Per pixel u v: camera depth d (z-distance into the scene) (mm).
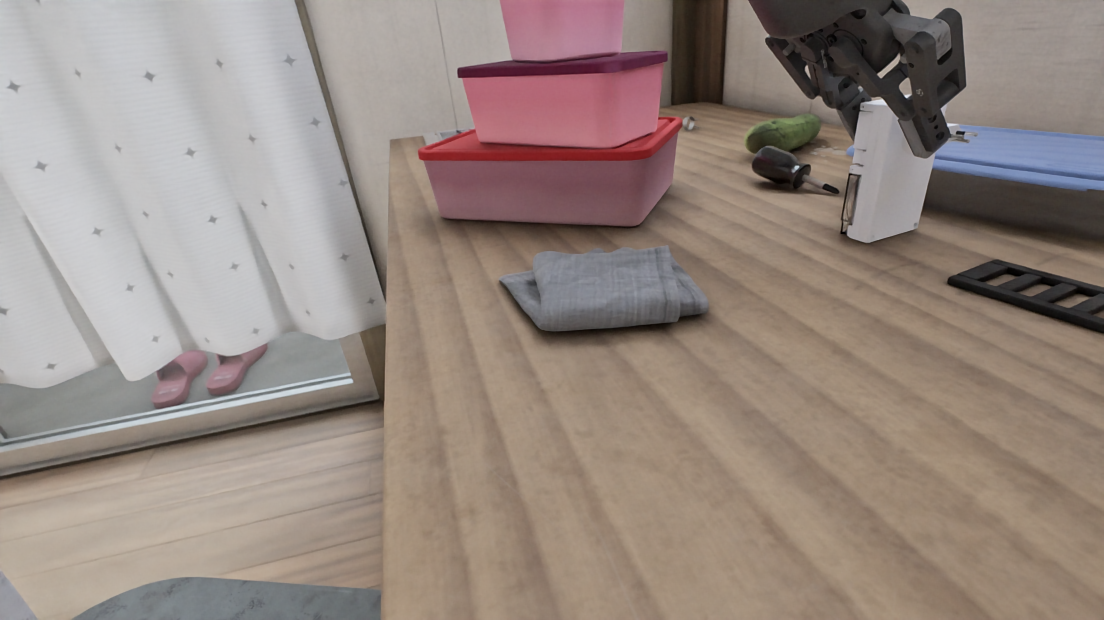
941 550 186
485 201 538
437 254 480
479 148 522
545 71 455
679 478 224
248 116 996
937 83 309
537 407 274
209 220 1101
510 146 519
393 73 1096
